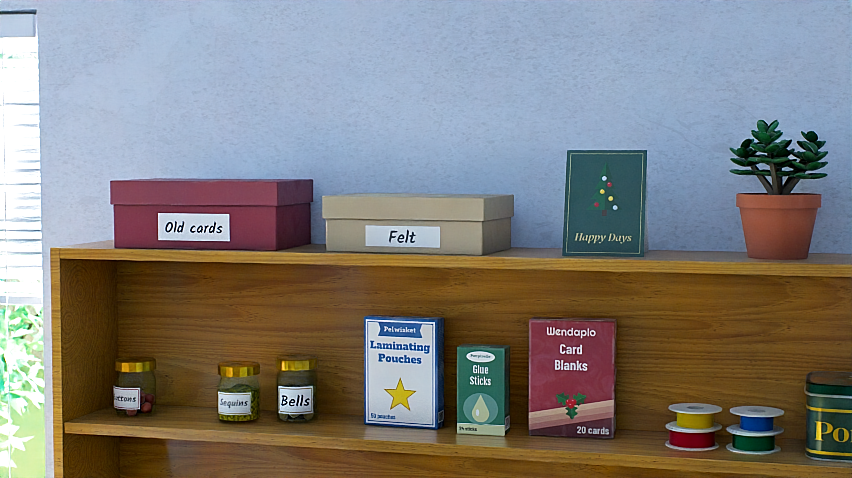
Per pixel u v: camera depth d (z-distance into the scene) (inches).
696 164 81.38
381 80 86.14
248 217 81.35
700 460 74.57
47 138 92.51
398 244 79.10
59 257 83.85
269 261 80.26
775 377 79.83
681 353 81.16
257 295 88.00
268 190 80.81
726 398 80.64
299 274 87.16
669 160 81.78
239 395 83.85
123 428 83.59
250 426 83.25
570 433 80.02
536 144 83.81
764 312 79.76
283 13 87.57
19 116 95.26
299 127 87.76
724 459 74.48
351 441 79.78
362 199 79.49
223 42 88.76
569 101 83.12
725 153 80.90
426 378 82.20
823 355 79.05
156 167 90.55
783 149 74.97
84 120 91.70
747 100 80.39
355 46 86.45
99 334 88.51
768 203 74.03
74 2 91.36
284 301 87.54
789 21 79.50
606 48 82.34
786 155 75.33
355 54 86.48
